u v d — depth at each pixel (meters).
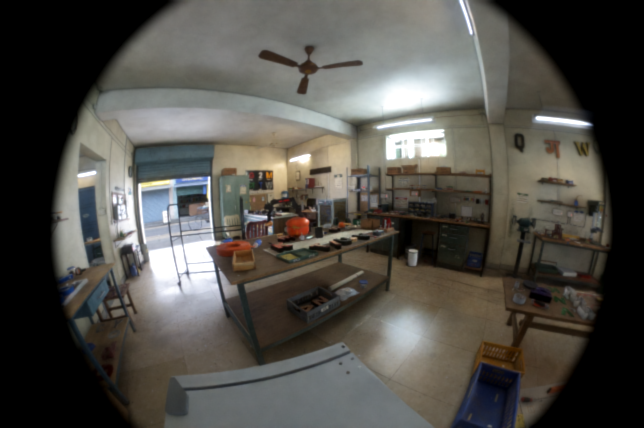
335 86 2.497
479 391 0.715
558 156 1.432
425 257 3.639
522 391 0.530
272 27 1.080
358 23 1.089
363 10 0.902
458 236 2.730
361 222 2.420
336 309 1.705
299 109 3.246
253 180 6.033
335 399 0.286
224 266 1.161
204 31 0.854
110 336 0.706
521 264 2.277
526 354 0.810
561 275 1.414
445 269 2.947
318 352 0.433
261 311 1.625
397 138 3.970
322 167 5.612
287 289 2.093
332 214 4.805
